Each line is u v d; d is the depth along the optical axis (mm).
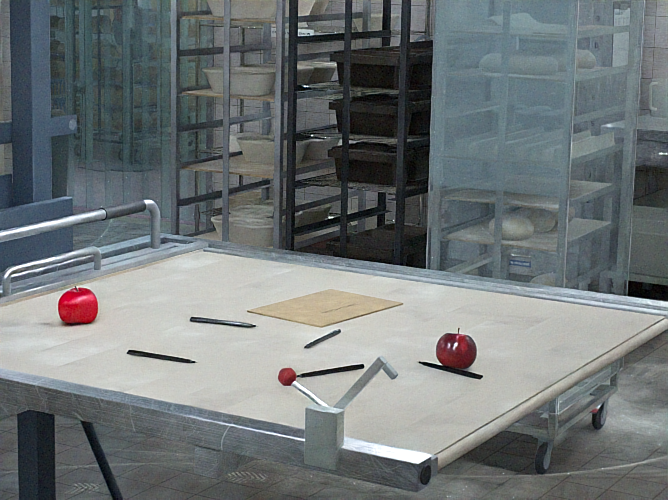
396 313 3476
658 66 7680
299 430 2584
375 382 2931
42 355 3068
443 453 2548
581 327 3385
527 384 2939
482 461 5264
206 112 9058
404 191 5200
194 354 3100
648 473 5180
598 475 5150
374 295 3647
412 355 3127
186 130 5708
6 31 9737
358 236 5607
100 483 4975
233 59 8923
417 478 2443
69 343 3162
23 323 3316
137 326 3311
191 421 2649
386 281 3799
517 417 2779
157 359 3057
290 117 5379
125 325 3318
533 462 5265
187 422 2653
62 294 3311
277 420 2688
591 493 4980
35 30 3794
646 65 7710
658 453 5386
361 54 5332
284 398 2817
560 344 3238
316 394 2846
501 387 2916
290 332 3288
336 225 5650
